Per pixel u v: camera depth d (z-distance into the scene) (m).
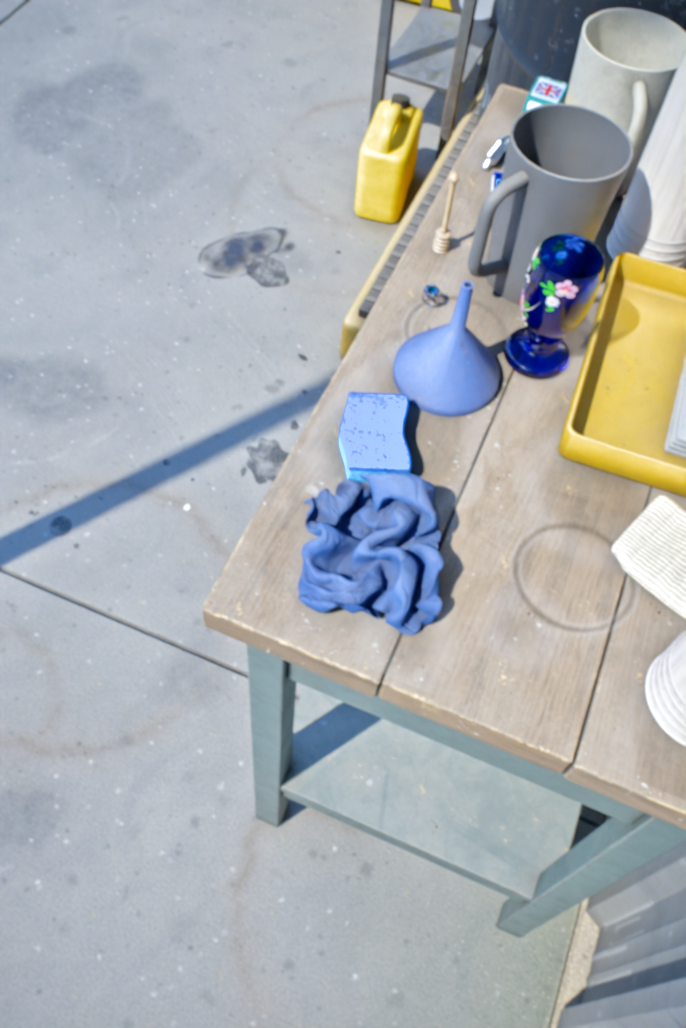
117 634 1.755
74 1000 1.422
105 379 2.088
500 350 1.053
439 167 2.361
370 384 1.012
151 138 2.562
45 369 2.091
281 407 2.080
